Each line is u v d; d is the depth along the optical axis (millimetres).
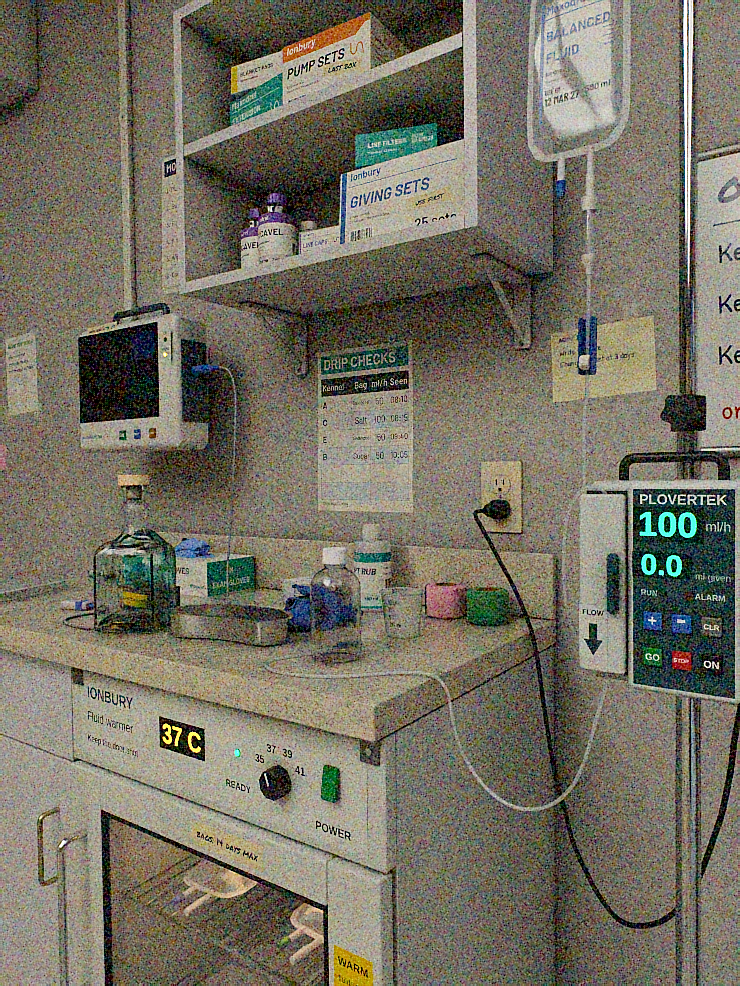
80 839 1019
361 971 735
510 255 998
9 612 1201
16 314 1955
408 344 1238
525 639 997
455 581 1174
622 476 707
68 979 987
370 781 732
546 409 1100
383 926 725
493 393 1150
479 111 877
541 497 1109
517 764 987
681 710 744
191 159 1184
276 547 1399
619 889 1058
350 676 791
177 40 1173
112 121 1689
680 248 736
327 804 765
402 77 947
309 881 773
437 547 1199
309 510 1378
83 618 1142
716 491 606
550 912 1091
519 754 992
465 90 879
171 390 1313
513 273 1051
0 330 2004
